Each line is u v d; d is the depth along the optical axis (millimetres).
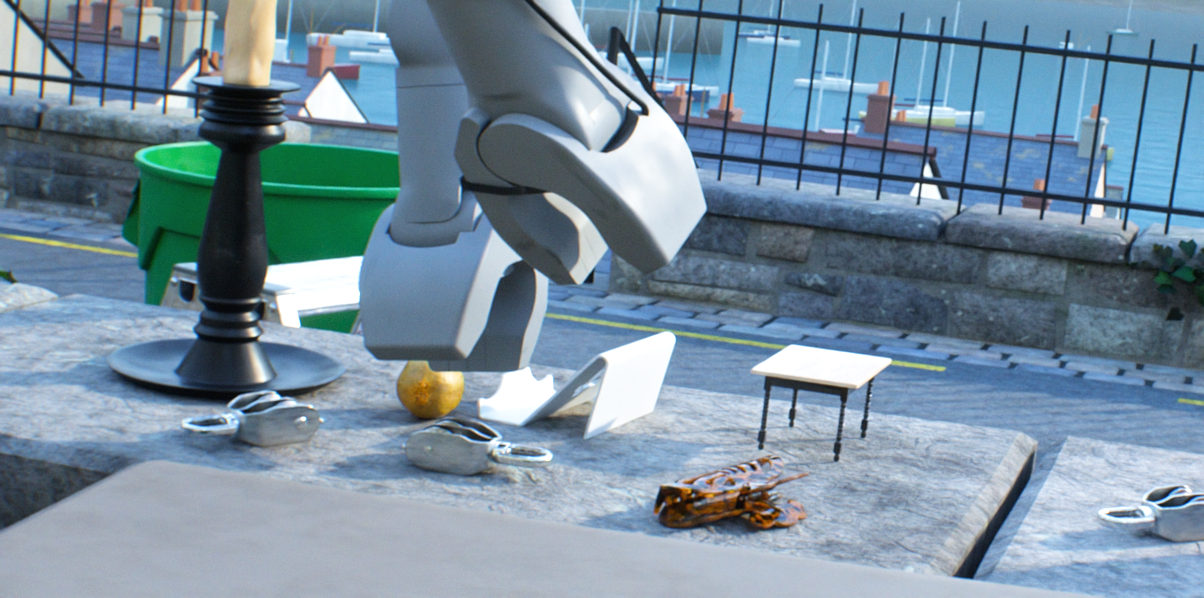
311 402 1288
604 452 1247
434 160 1151
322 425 1233
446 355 1125
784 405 1429
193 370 1301
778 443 1319
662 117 1020
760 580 771
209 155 3717
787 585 768
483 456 1161
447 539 778
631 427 1320
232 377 1301
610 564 771
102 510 760
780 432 1348
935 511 1196
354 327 2904
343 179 3858
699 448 1284
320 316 3352
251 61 1277
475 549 770
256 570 717
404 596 710
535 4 924
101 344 1377
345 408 1283
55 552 707
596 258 1044
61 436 1134
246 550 737
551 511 1110
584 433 1290
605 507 1130
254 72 1278
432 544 770
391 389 1347
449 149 1151
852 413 1424
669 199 1005
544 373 1450
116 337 1404
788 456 1288
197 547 733
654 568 772
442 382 1260
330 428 1228
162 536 740
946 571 1094
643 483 1187
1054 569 1097
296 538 757
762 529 1121
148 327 1448
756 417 1383
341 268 2702
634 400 1328
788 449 1306
